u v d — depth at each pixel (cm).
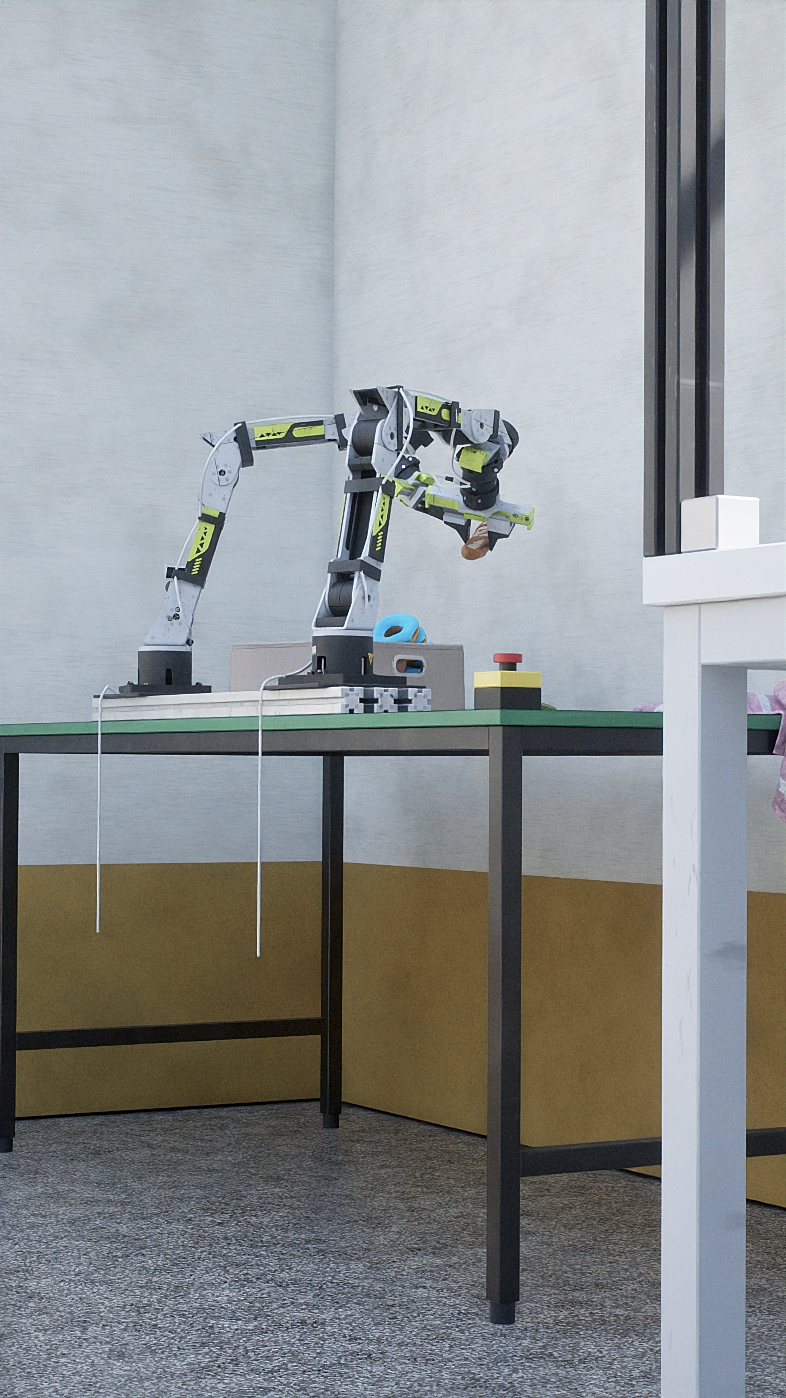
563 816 492.5
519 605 507.5
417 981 539.0
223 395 563.7
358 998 561.0
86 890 545.5
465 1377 312.5
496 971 344.1
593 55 488.5
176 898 555.6
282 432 450.8
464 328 527.8
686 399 173.3
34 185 543.2
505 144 515.4
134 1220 419.6
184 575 449.2
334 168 578.3
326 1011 529.3
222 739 414.6
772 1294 363.5
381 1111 555.6
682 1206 172.5
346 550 403.0
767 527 439.4
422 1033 536.8
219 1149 498.5
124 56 553.9
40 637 541.7
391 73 556.5
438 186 538.1
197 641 559.4
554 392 498.0
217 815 560.9
